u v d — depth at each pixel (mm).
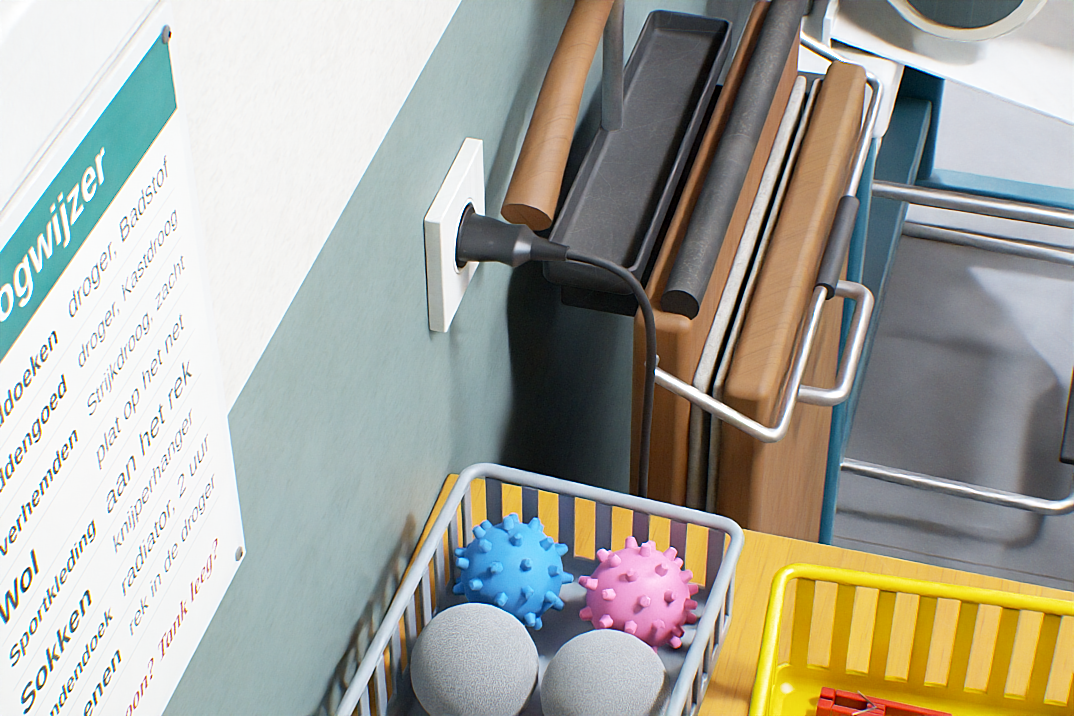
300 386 1070
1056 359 2782
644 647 1186
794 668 1239
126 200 819
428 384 1302
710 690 1247
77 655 849
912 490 2612
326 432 1124
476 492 1366
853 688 1239
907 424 2696
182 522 934
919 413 2710
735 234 1493
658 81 1594
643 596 1216
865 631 1279
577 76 1347
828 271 1504
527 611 1243
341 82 1051
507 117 1375
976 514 2581
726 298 1472
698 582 1309
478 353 1408
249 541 1037
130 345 847
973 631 1191
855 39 1919
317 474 1121
